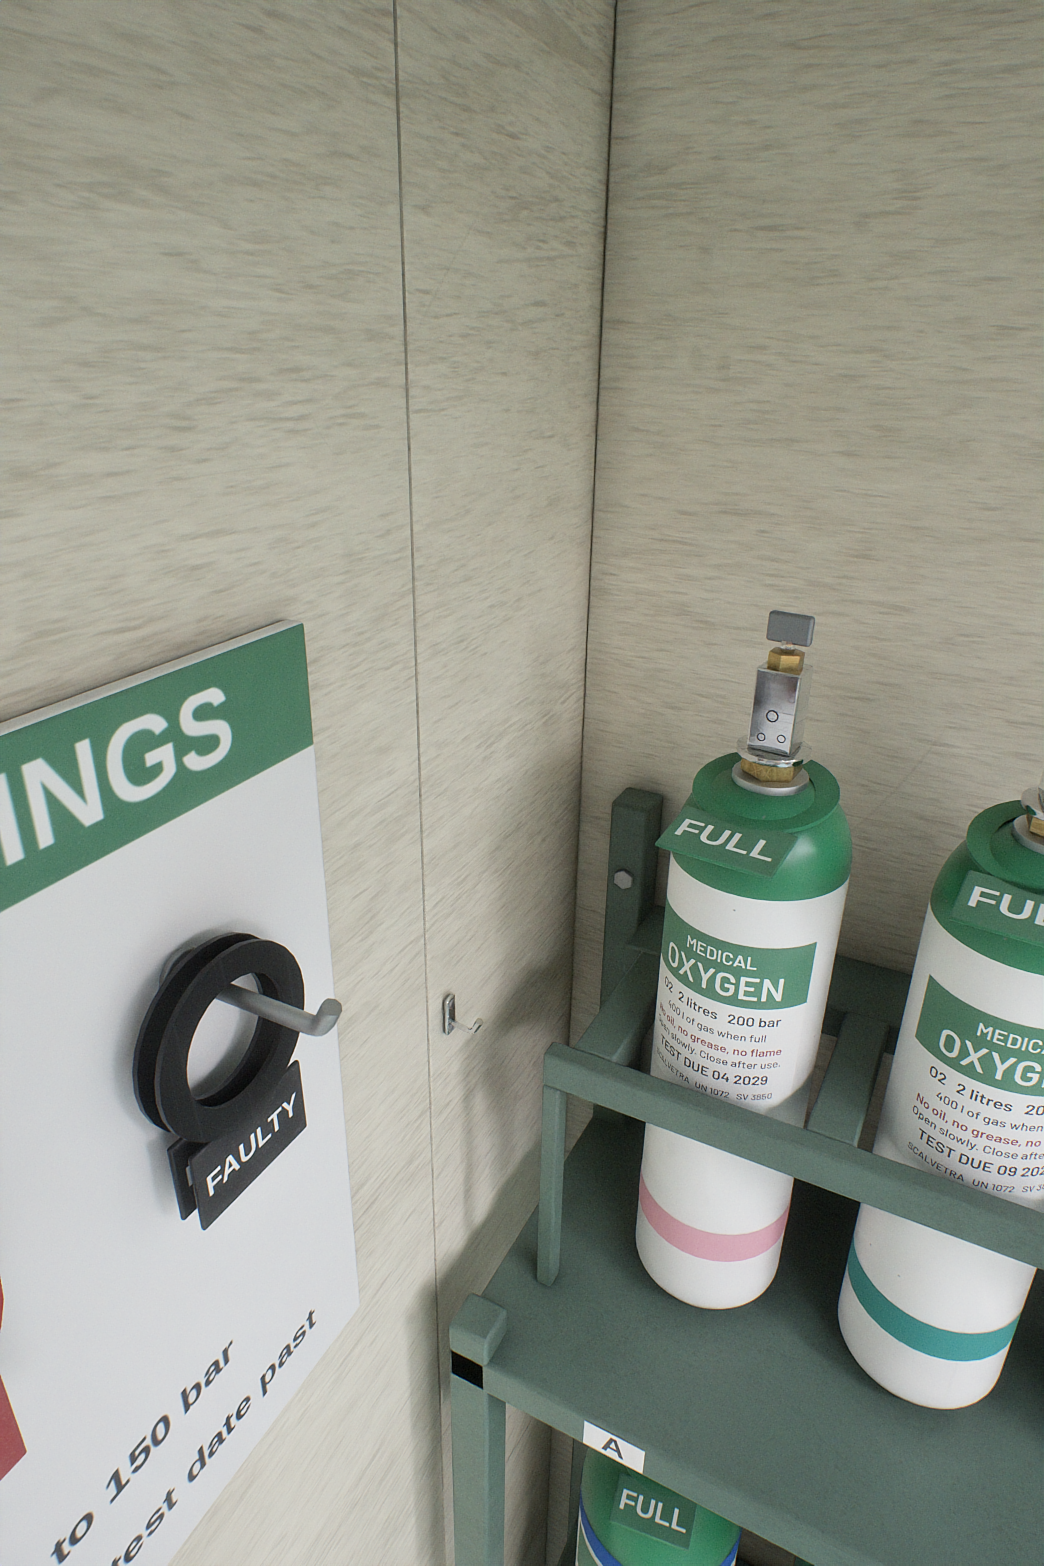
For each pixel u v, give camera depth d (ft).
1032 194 1.635
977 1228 1.673
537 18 1.596
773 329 1.892
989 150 1.639
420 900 1.874
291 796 1.388
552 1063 1.989
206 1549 1.683
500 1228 2.673
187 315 1.100
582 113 1.791
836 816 1.757
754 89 1.759
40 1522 1.245
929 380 1.805
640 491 2.133
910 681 2.023
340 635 1.475
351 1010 1.734
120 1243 1.268
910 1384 1.976
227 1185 1.298
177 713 1.161
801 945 1.770
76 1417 1.263
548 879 2.443
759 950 1.765
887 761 2.108
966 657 1.956
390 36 1.297
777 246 1.836
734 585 2.116
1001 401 1.766
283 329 1.237
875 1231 1.946
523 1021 2.497
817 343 1.866
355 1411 2.098
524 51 1.583
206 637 1.231
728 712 2.233
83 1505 1.312
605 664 2.330
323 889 1.508
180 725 1.169
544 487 1.971
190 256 1.087
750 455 1.999
